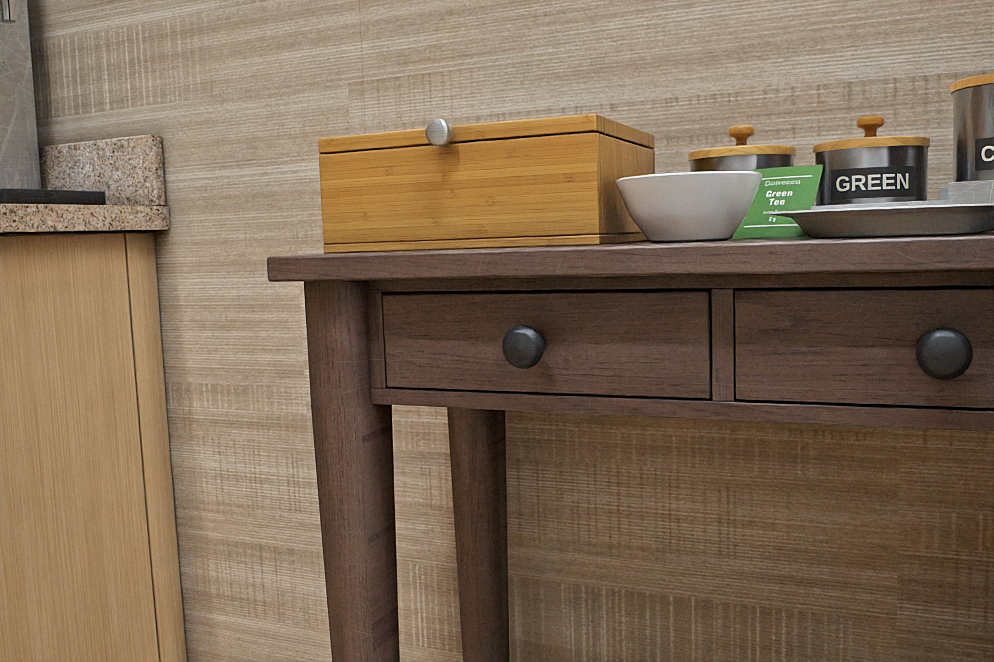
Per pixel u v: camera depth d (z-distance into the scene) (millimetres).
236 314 1280
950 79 894
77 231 1191
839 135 942
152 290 1319
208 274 1293
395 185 797
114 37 1316
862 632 986
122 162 1306
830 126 944
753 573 1027
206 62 1254
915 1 899
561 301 725
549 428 1108
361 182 810
